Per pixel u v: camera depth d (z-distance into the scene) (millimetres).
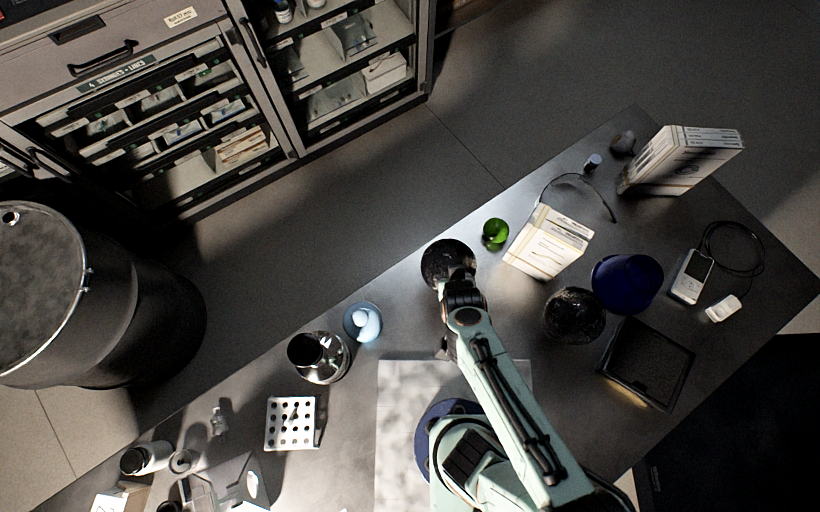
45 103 1111
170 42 1166
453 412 849
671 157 911
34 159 1177
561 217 808
